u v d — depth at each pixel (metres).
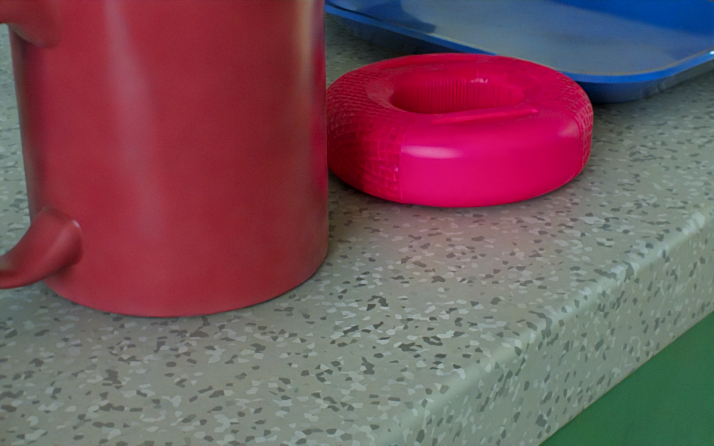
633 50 0.553
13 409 0.337
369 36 0.578
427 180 0.428
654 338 0.425
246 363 0.355
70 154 0.363
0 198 0.447
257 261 0.376
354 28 0.579
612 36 0.569
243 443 0.323
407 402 0.338
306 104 0.374
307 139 0.378
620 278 0.399
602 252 0.410
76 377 0.350
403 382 0.346
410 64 0.487
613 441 0.475
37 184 0.378
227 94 0.354
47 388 0.345
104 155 0.359
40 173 0.375
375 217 0.432
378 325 0.372
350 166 0.441
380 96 0.457
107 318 0.376
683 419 0.516
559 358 0.382
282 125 0.368
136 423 0.331
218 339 0.366
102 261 0.372
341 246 0.414
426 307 0.381
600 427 0.465
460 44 0.531
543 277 0.396
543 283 0.393
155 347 0.362
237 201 0.367
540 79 0.467
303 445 0.322
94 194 0.364
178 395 0.342
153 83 0.349
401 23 0.587
